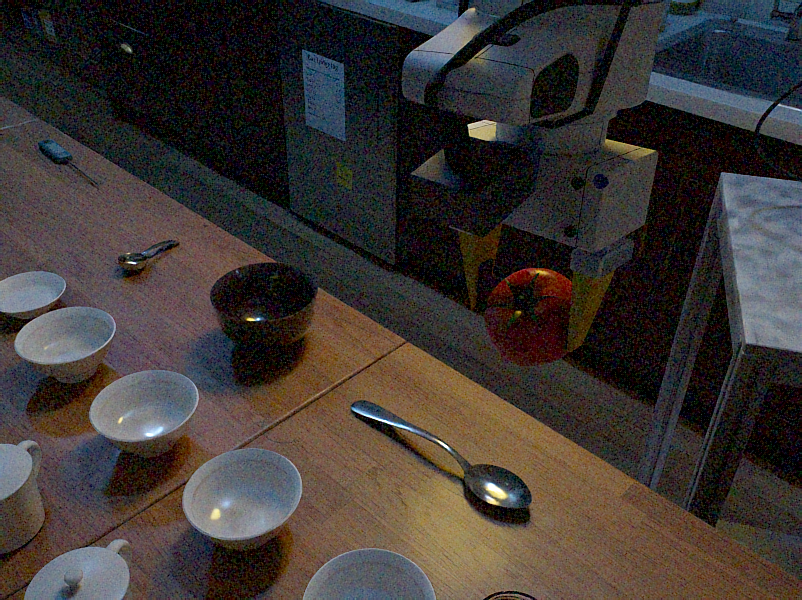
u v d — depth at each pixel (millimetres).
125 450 767
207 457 798
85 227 1165
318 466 791
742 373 939
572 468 797
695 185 1818
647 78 373
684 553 717
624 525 740
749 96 1684
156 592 672
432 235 2535
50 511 740
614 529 736
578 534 730
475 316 2558
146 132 3687
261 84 2848
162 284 1049
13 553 702
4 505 670
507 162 355
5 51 4549
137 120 3749
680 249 1913
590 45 338
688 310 1395
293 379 898
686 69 2081
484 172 352
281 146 2906
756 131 1092
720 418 985
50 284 1015
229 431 829
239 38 2827
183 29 3056
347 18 2374
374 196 2631
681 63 2047
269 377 900
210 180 3305
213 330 970
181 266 1085
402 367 920
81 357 841
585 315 422
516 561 705
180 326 975
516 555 710
